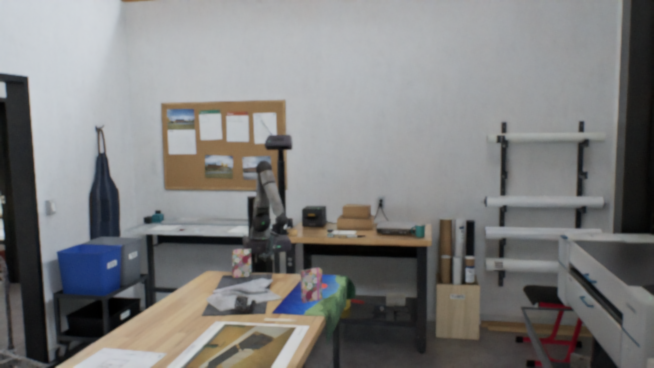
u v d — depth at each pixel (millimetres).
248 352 2066
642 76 3484
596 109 4447
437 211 4784
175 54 5093
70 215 4377
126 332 2293
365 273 4970
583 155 4504
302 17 4827
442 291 4475
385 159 4822
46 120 4099
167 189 5257
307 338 2197
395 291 4934
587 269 2957
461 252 4634
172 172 5213
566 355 3910
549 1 4427
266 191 3214
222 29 4979
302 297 2643
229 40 4978
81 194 4513
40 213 4041
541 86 4509
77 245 4276
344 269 5004
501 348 4279
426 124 4721
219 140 5086
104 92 4821
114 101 4974
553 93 4497
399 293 4929
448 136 4696
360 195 4900
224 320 2420
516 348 4274
